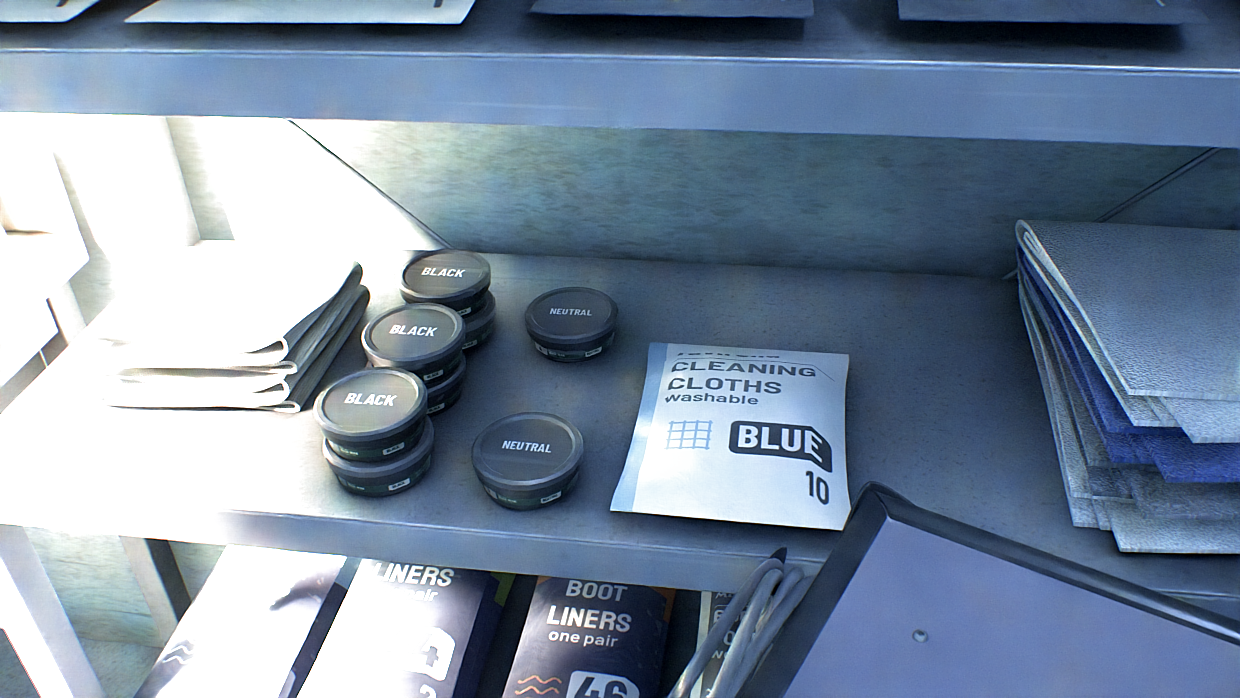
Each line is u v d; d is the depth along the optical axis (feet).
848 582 1.674
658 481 2.521
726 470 2.506
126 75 1.975
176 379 2.945
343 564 4.054
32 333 3.787
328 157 3.584
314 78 1.918
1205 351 2.406
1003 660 1.546
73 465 2.779
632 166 3.423
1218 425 2.163
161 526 2.697
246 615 3.633
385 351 2.766
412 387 2.633
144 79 1.974
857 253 3.470
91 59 1.967
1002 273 3.426
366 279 3.498
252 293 3.118
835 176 3.330
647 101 1.841
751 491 2.482
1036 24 1.861
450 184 3.568
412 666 3.283
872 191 3.338
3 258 3.725
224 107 1.981
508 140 3.441
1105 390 2.440
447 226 3.664
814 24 1.901
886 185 3.319
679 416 2.626
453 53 1.856
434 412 2.865
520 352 3.119
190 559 4.918
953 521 1.759
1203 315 2.563
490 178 3.531
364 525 2.571
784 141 3.291
